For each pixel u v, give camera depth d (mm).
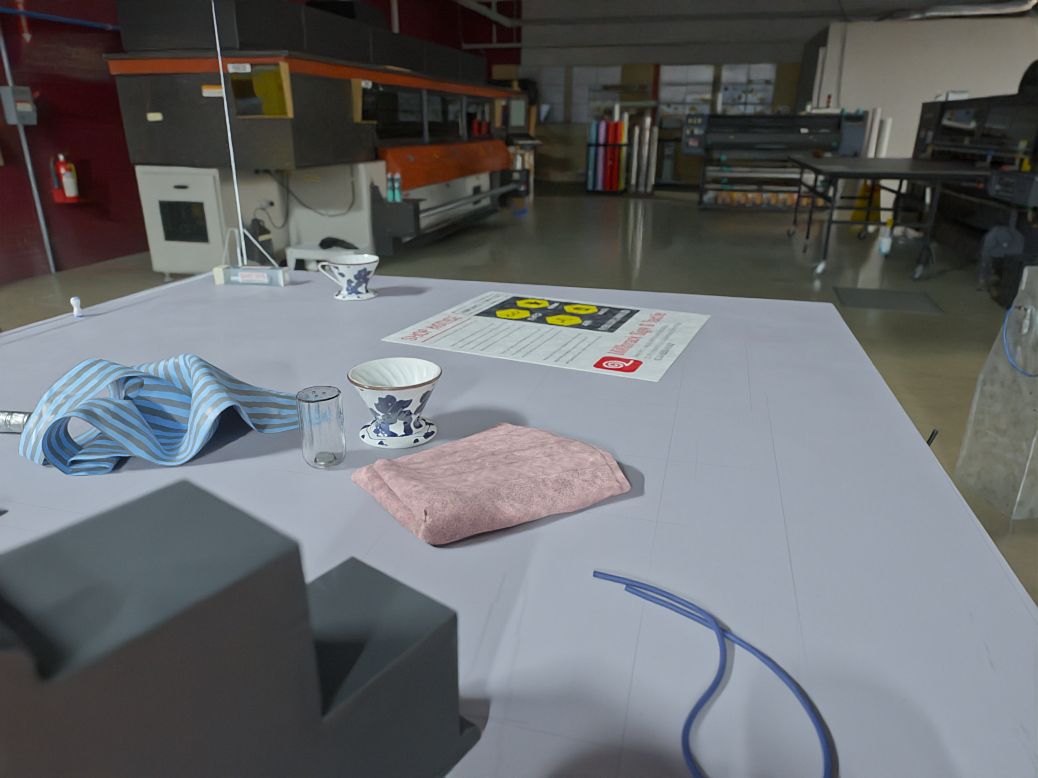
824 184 10603
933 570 629
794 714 474
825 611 575
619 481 746
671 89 15057
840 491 763
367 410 970
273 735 298
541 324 1386
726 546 663
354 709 339
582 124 15693
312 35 6061
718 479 788
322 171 6250
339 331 1335
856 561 641
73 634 234
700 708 473
